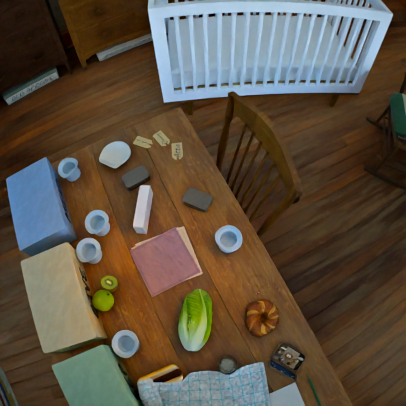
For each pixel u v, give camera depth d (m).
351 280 1.708
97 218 1.054
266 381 0.845
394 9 3.075
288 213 1.897
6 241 1.826
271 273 0.997
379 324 1.584
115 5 2.084
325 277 1.723
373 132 2.166
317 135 2.150
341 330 1.586
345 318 1.614
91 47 2.314
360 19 1.499
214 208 1.096
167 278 0.991
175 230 1.060
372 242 1.803
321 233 1.838
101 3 2.008
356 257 1.767
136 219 1.010
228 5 1.419
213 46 1.984
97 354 0.782
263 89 2.023
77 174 1.143
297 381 0.843
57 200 0.989
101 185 1.140
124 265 1.012
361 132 2.164
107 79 2.421
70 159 1.130
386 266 1.734
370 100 2.310
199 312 0.882
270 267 1.005
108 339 0.906
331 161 2.053
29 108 2.327
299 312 0.939
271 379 0.850
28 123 2.254
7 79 2.127
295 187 0.894
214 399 0.816
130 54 2.553
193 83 1.927
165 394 0.829
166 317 0.940
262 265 1.009
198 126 2.181
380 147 2.108
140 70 2.451
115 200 1.113
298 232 1.844
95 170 1.168
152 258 1.019
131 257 1.024
